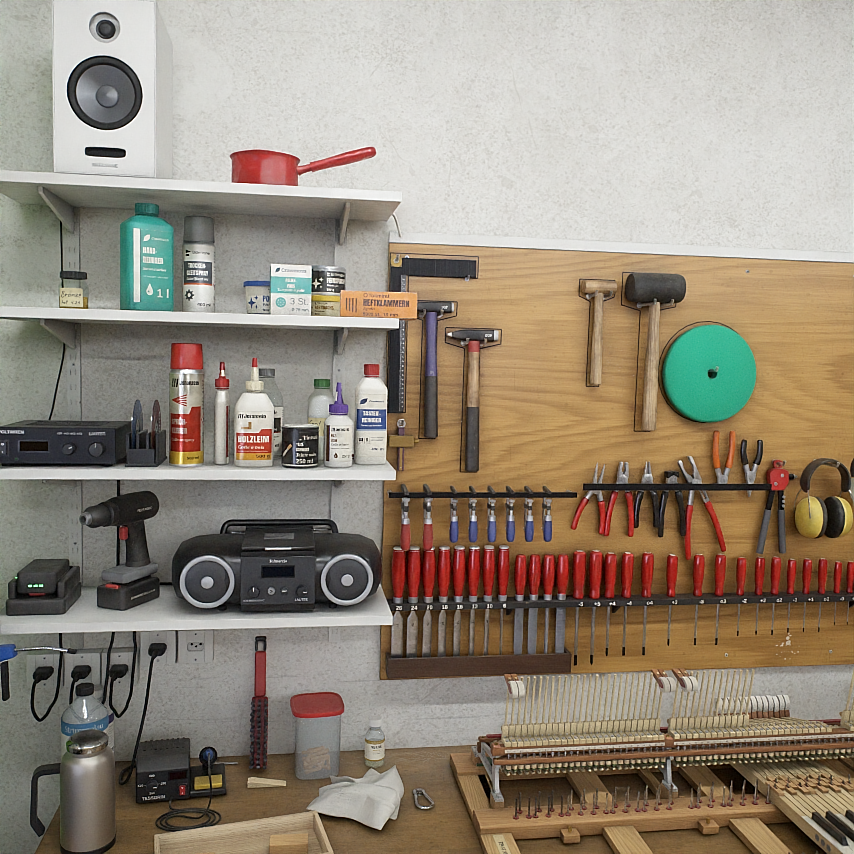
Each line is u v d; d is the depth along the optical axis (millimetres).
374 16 1848
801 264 2024
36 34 1751
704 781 1830
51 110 1767
